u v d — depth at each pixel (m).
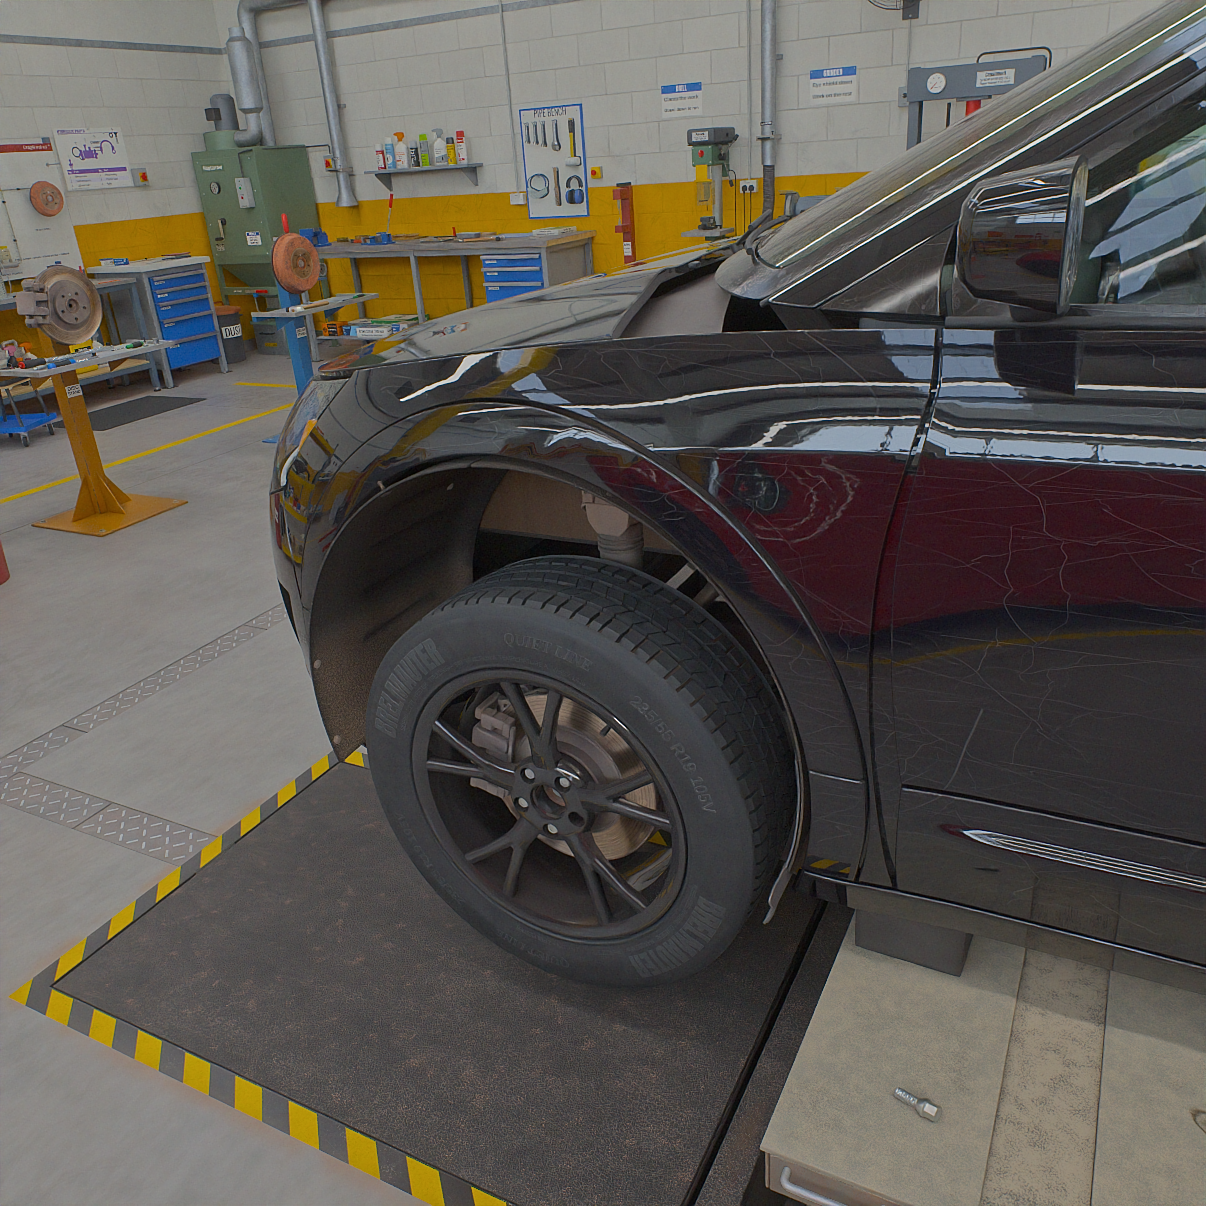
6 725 2.998
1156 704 1.113
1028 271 0.855
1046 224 0.833
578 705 1.646
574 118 7.299
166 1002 1.940
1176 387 1.016
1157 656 1.091
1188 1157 1.204
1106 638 1.108
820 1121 1.282
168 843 2.409
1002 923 1.333
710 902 1.542
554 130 7.366
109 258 7.623
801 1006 1.826
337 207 8.570
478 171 7.834
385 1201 1.535
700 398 1.248
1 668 3.362
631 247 7.292
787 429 1.200
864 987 1.477
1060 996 1.451
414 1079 1.737
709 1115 1.633
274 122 8.527
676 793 1.495
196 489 5.157
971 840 1.275
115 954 2.071
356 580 1.778
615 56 7.011
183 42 8.155
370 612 1.867
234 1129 1.670
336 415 1.628
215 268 8.618
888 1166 1.220
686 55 6.792
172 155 8.200
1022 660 1.159
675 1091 1.679
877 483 1.166
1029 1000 1.448
